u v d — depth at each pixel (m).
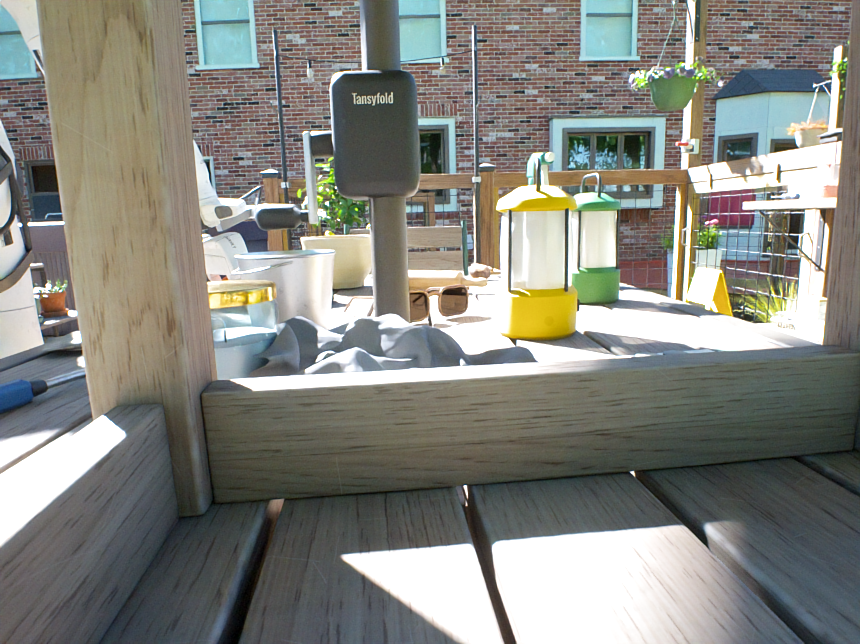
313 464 0.232
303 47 8.884
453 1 8.827
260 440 0.228
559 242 0.591
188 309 0.214
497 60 9.032
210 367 0.238
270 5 8.737
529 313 0.599
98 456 0.161
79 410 0.413
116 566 0.164
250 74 8.931
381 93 0.496
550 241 0.588
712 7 8.976
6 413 0.409
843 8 9.041
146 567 0.185
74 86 0.186
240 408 0.224
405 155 0.508
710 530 0.203
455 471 0.240
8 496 0.136
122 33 0.185
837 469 0.245
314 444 0.230
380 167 0.509
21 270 0.773
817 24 9.079
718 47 9.103
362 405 0.229
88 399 0.440
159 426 0.204
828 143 2.210
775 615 0.157
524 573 0.181
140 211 0.196
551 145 9.182
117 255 0.198
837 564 0.178
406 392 0.230
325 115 9.100
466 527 0.211
